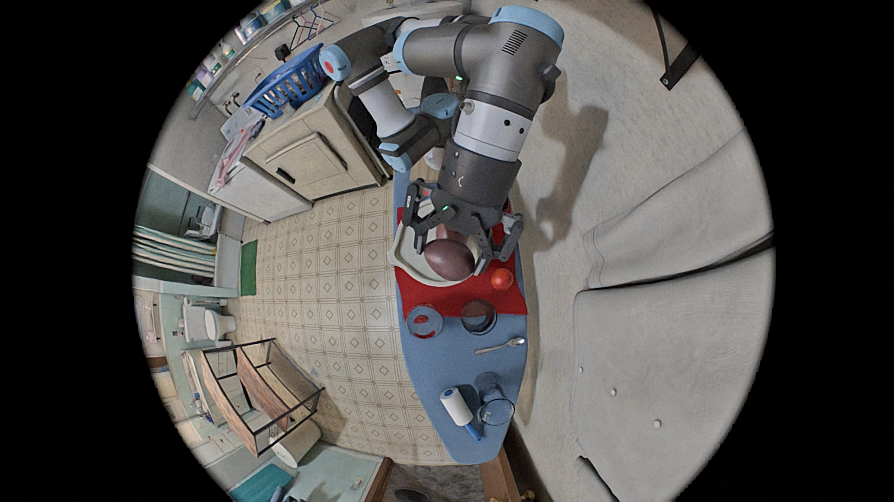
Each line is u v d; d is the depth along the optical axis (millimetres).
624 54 67
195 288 643
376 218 1422
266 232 1427
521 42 63
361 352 1275
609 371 185
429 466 1102
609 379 180
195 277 825
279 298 1329
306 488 414
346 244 1395
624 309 160
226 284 1150
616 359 177
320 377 1232
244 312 1297
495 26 61
